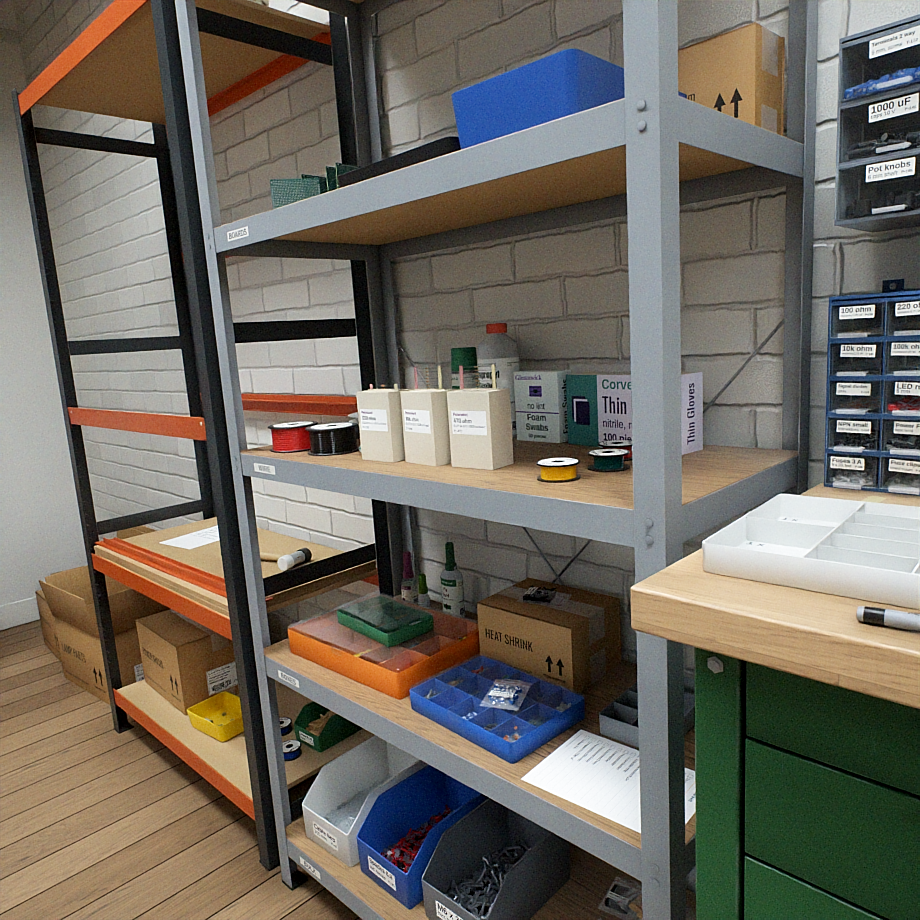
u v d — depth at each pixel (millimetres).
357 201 966
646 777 788
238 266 2011
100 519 3207
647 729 776
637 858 819
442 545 1602
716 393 1095
